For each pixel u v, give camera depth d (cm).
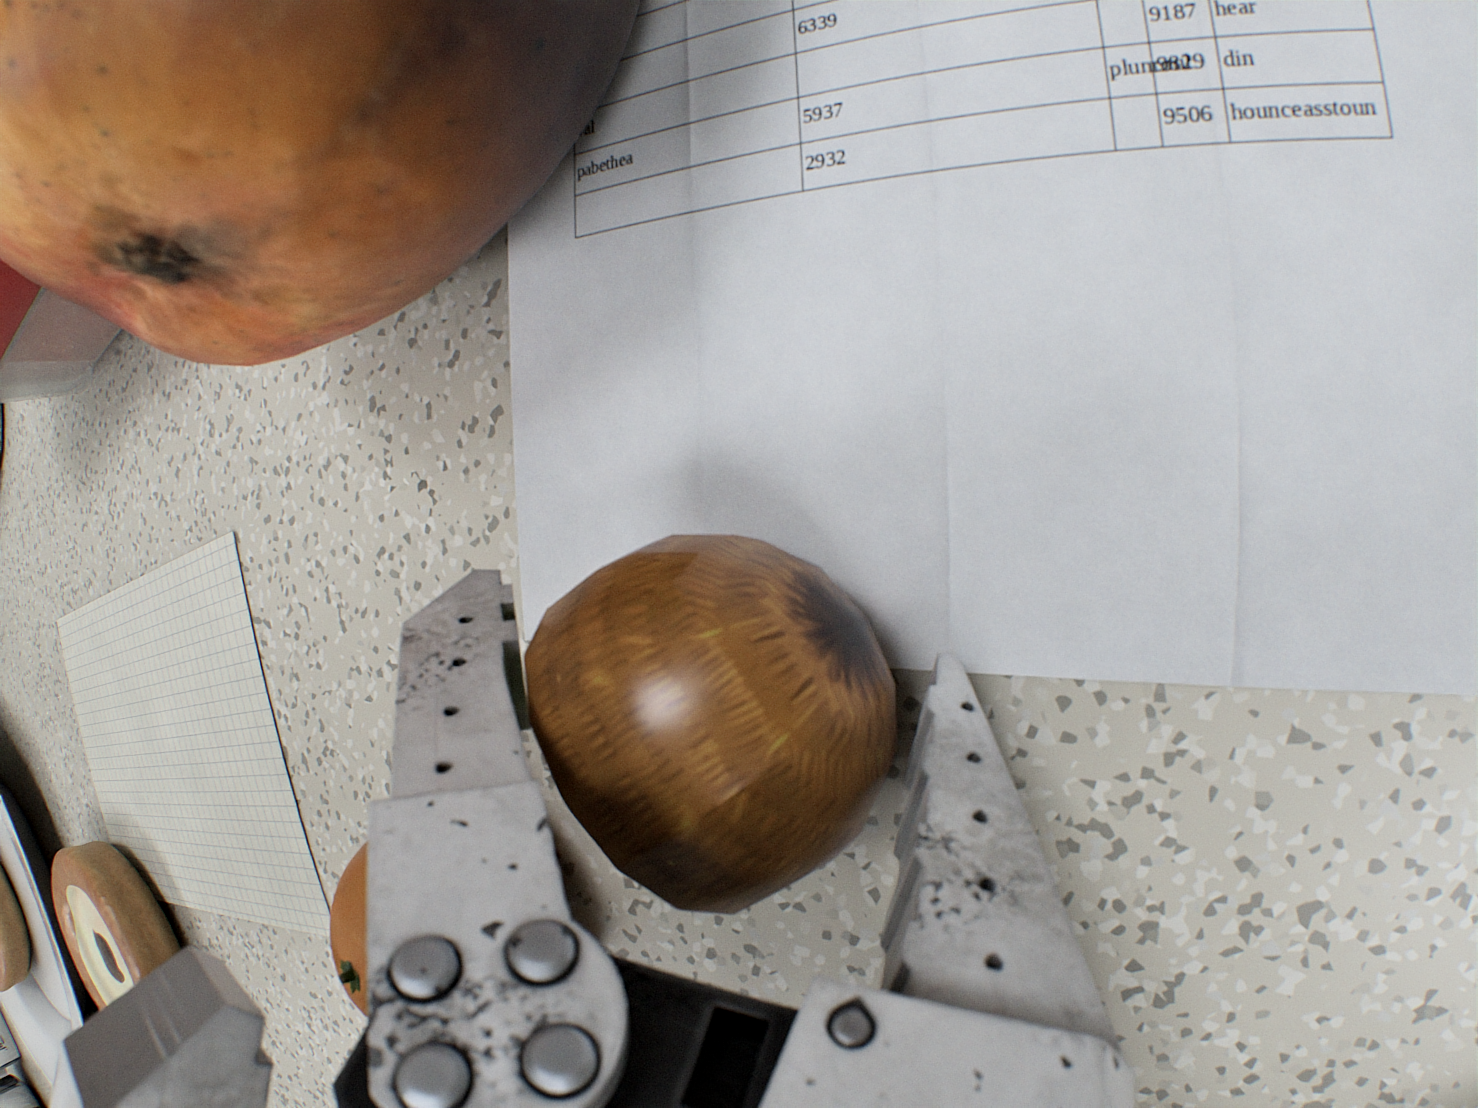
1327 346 10.3
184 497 24.1
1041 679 12.9
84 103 7.3
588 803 10.3
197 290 10.8
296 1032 25.6
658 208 15.0
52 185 8.3
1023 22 11.6
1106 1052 6.5
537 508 17.1
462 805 7.8
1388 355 9.9
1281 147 10.2
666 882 10.5
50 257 9.6
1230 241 10.7
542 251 16.3
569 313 16.2
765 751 9.9
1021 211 12.1
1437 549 9.9
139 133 7.9
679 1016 7.0
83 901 29.6
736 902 11.1
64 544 29.9
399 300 13.0
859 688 10.9
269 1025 26.6
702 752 9.8
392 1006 6.1
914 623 13.8
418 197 10.4
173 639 25.4
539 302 16.5
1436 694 10.1
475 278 17.2
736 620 10.4
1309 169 10.0
